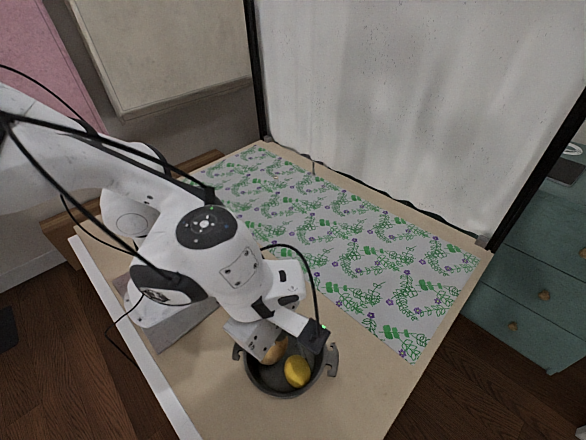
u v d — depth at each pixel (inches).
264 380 24.21
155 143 73.45
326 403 23.14
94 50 46.43
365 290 30.73
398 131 37.09
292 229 37.96
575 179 37.01
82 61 56.09
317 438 21.47
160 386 24.50
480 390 47.86
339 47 36.85
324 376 24.64
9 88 17.14
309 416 22.52
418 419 45.11
